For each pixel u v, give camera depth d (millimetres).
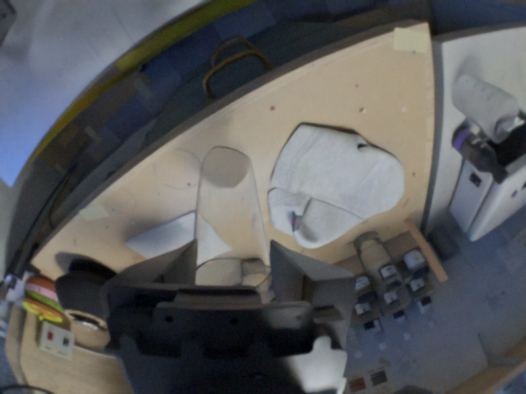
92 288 309
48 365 320
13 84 133
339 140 230
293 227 305
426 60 185
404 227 433
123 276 74
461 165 320
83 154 1055
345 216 319
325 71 192
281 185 274
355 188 308
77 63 155
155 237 322
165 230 313
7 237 680
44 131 192
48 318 385
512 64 169
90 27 135
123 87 864
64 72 156
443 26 521
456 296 423
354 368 447
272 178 271
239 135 230
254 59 402
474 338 331
